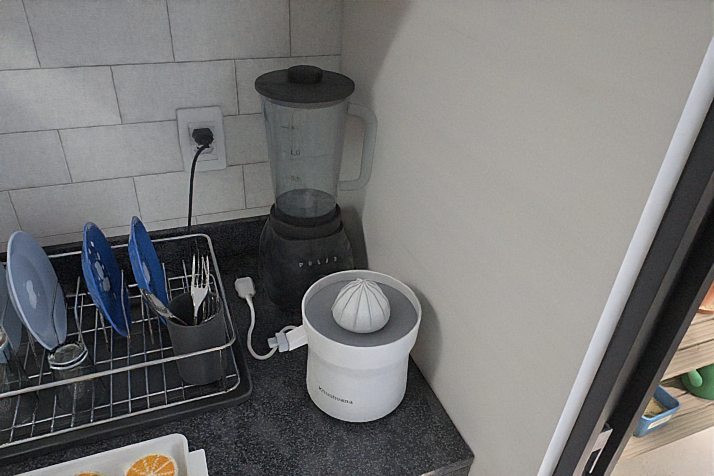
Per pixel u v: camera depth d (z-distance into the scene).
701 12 0.341
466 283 0.679
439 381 0.801
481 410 0.693
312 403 0.789
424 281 0.795
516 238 0.564
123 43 0.833
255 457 0.709
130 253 0.786
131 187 0.961
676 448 1.808
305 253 0.910
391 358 0.688
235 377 0.819
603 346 0.496
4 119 0.829
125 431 0.720
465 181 0.642
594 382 0.522
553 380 0.543
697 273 0.460
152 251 0.918
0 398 0.633
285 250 0.907
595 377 0.520
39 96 0.830
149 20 0.829
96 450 0.705
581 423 0.550
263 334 0.908
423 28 0.680
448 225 0.699
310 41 0.938
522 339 0.583
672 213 0.411
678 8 0.355
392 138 0.823
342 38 0.960
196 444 0.721
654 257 0.433
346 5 0.916
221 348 0.717
